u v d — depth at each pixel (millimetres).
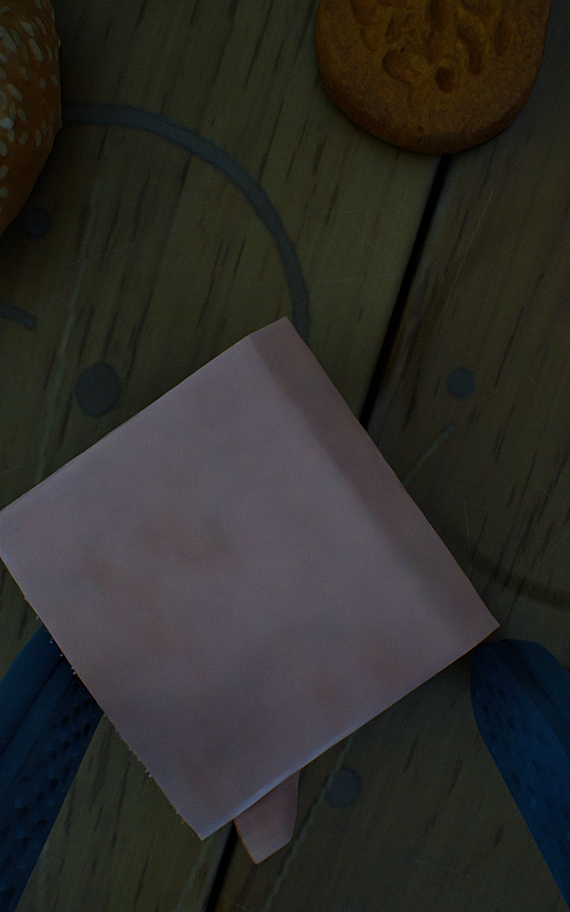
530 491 103
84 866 106
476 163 98
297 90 97
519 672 85
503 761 86
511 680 85
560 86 98
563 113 98
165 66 96
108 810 105
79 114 96
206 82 96
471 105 92
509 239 100
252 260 98
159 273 98
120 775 105
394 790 106
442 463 102
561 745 70
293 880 107
